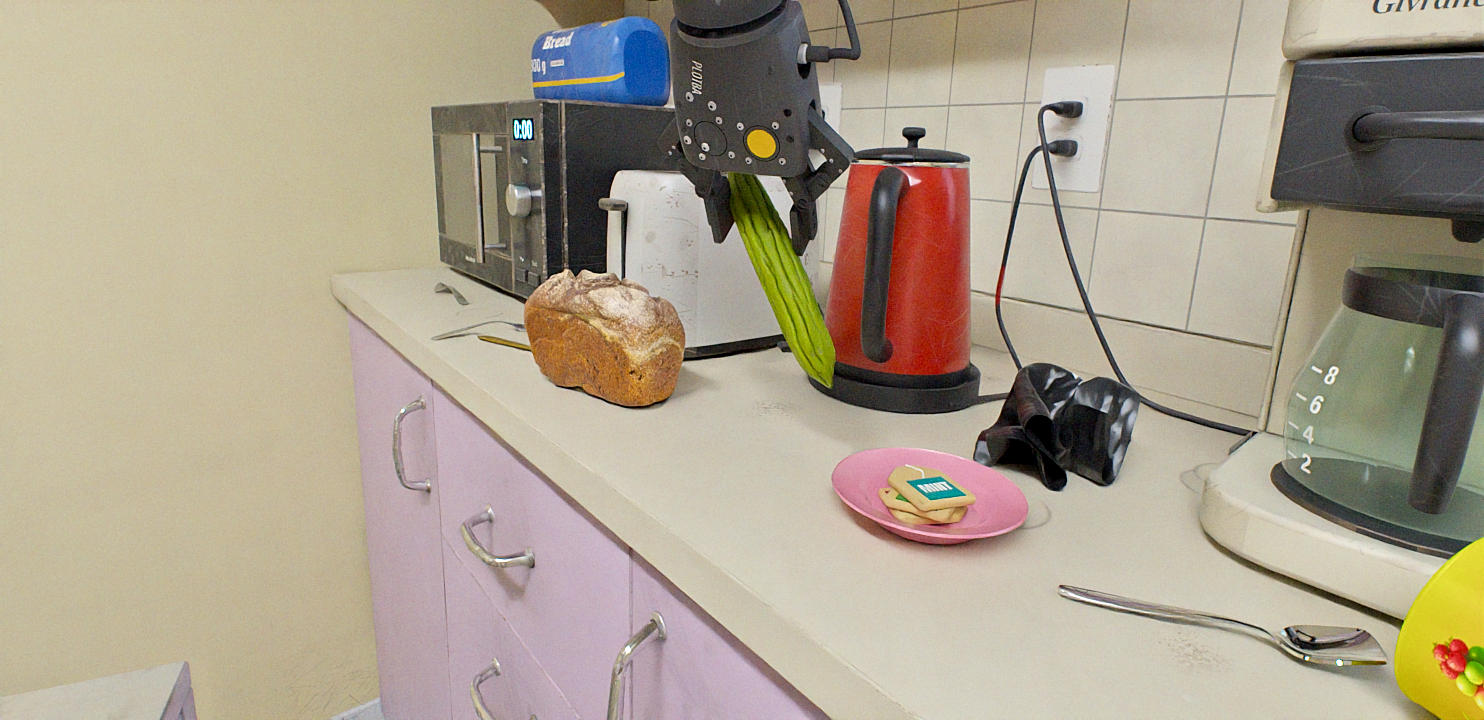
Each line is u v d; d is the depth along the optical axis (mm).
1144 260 795
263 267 1224
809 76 478
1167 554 458
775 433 627
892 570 427
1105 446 532
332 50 1229
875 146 1065
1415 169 366
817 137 496
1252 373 715
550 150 967
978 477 514
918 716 318
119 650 1196
